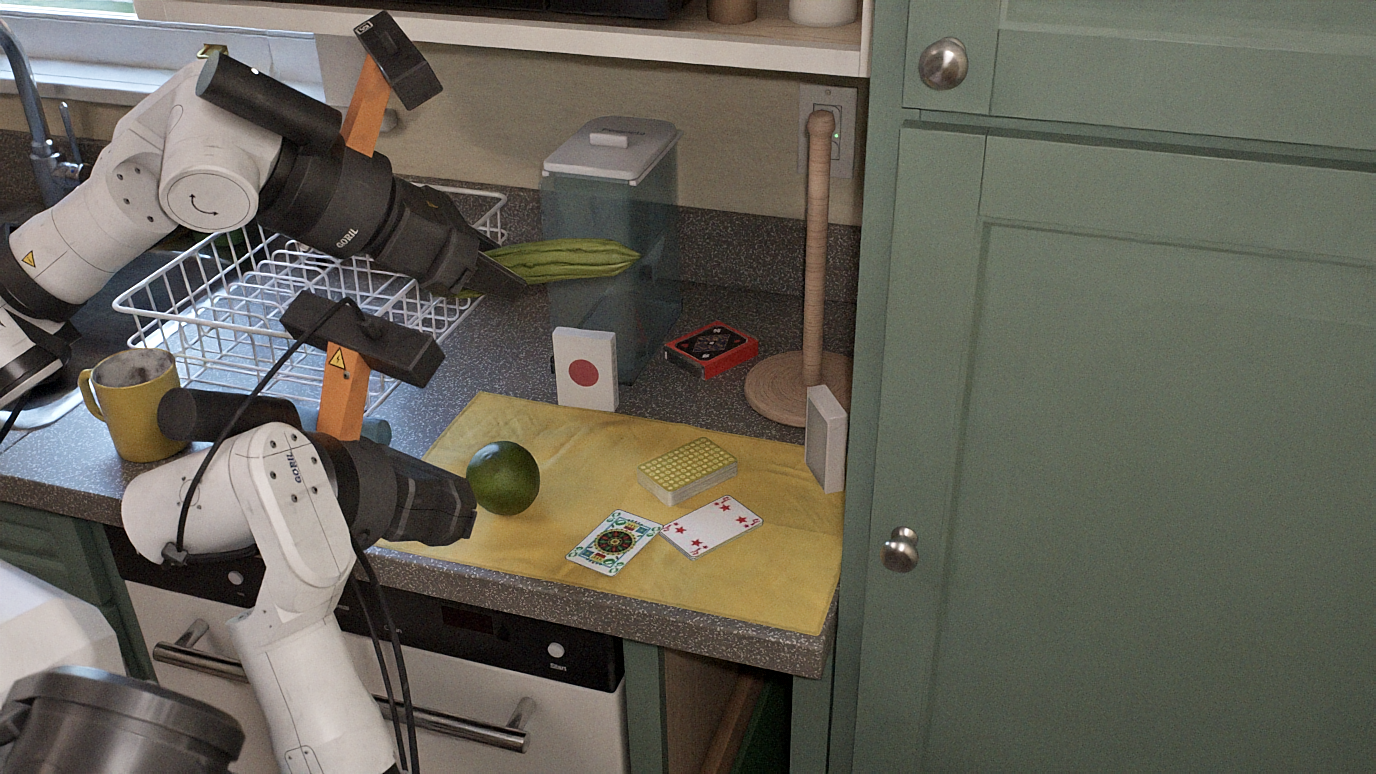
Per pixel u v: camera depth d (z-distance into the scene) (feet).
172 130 2.849
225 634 4.558
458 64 5.276
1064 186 2.715
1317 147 2.569
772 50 3.443
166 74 5.957
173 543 2.618
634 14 3.550
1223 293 2.736
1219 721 3.322
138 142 3.022
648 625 3.642
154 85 5.835
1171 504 3.035
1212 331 2.780
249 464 2.516
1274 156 2.585
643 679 4.029
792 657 3.527
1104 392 2.939
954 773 3.738
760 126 4.992
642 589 3.699
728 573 3.753
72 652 2.075
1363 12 2.379
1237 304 2.734
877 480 3.267
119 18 6.006
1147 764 3.476
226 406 2.670
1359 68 2.413
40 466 4.300
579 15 3.768
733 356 4.757
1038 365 2.957
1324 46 2.417
